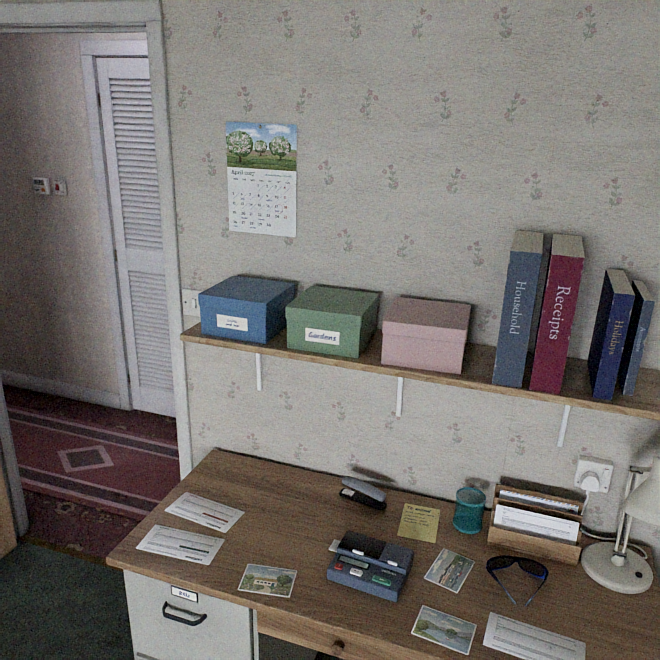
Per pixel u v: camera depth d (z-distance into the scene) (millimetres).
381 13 1408
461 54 1382
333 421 1840
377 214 1575
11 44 3140
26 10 1694
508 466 1697
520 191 1440
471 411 1677
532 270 1258
